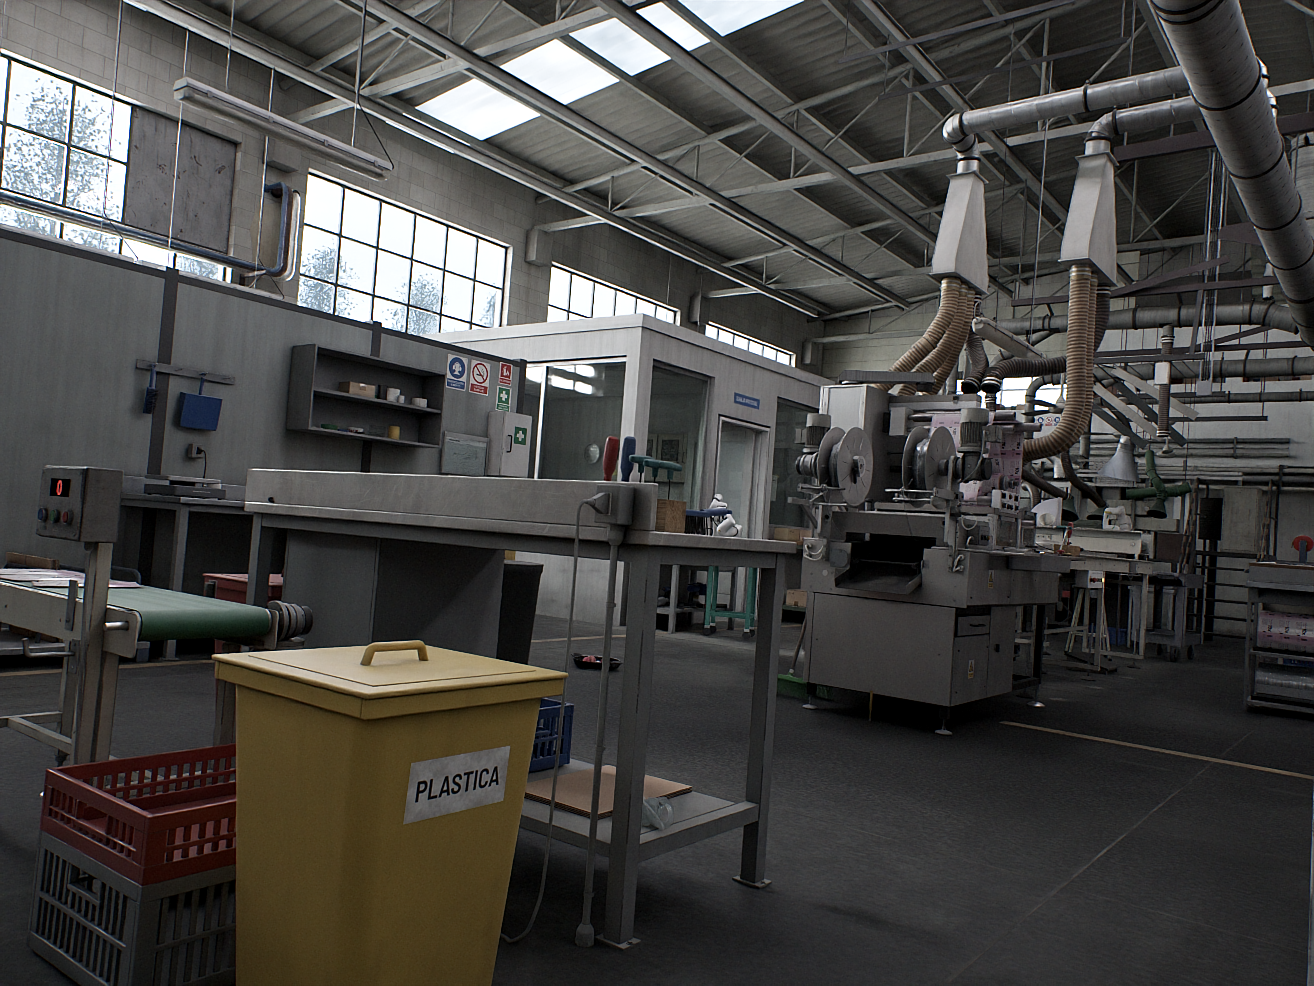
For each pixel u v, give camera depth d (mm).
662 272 16524
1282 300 15322
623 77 11009
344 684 1412
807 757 3979
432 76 9369
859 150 12947
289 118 10771
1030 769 4085
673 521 2176
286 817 1497
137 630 2008
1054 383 12305
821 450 4959
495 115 12085
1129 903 2557
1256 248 12227
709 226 15726
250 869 1555
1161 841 3164
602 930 2122
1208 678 8199
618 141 10453
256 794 1548
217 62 10401
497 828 1603
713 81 8850
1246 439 14219
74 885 1774
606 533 2117
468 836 1554
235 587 3214
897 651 4870
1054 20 10344
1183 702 6567
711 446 9828
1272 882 2838
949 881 2612
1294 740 5376
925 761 4078
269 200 10902
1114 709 5993
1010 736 4805
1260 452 14208
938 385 6837
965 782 3758
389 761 1417
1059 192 14707
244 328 6326
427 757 1472
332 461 6866
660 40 8227
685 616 9576
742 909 2301
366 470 7087
